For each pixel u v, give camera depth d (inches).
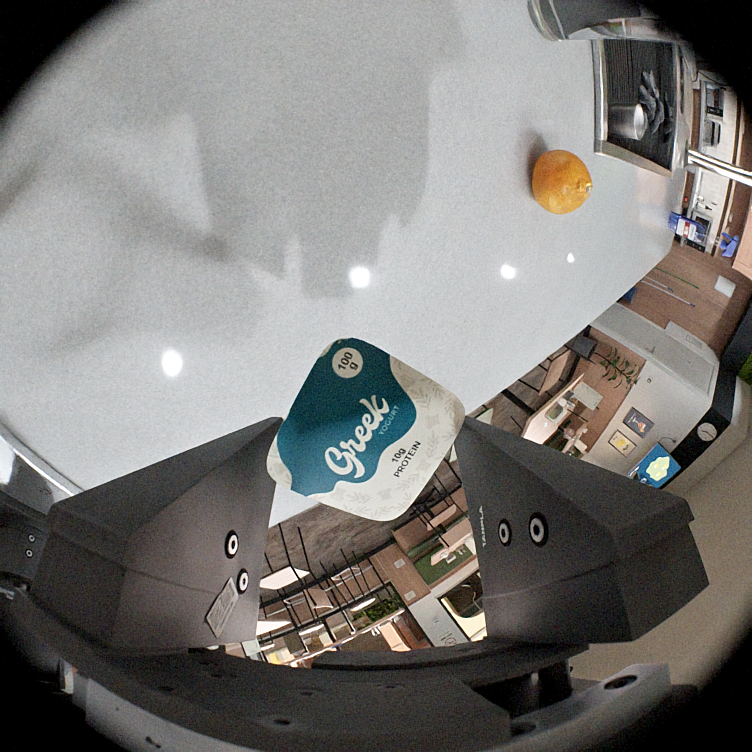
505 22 4.00
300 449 3.78
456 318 10.65
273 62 3.39
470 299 10.46
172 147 3.59
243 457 3.01
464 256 9.09
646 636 38.21
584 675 45.20
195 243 5.01
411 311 9.30
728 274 72.47
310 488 3.93
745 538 27.02
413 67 4.55
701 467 81.64
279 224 5.77
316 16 2.92
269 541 87.53
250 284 6.22
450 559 119.51
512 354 14.75
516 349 14.70
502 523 2.68
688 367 92.76
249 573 2.70
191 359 6.37
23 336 3.33
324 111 4.60
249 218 5.34
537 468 2.31
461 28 3.99
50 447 4.75
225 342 6.66
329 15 2.99
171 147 3.58
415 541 132.30
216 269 5.59
